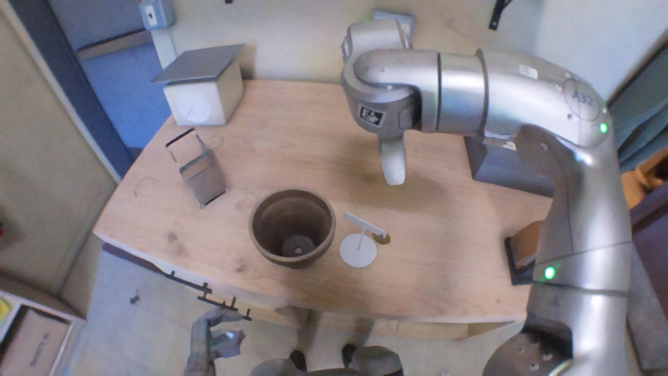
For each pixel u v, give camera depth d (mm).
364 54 160
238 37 656
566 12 380
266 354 995
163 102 1113
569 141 108
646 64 362
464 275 385
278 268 395
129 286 1120
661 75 301
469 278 381
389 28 166
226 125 610
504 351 121
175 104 553
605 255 81
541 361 87
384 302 363
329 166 527
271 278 385
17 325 579
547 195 483
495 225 443
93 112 1120
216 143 570
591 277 82
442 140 588
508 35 495
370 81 151
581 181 105
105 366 812
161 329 1004
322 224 375
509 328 1019
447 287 374
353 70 164
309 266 393
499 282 371
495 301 351
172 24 616
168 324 1027
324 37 633
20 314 613
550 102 109
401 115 164
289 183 499
